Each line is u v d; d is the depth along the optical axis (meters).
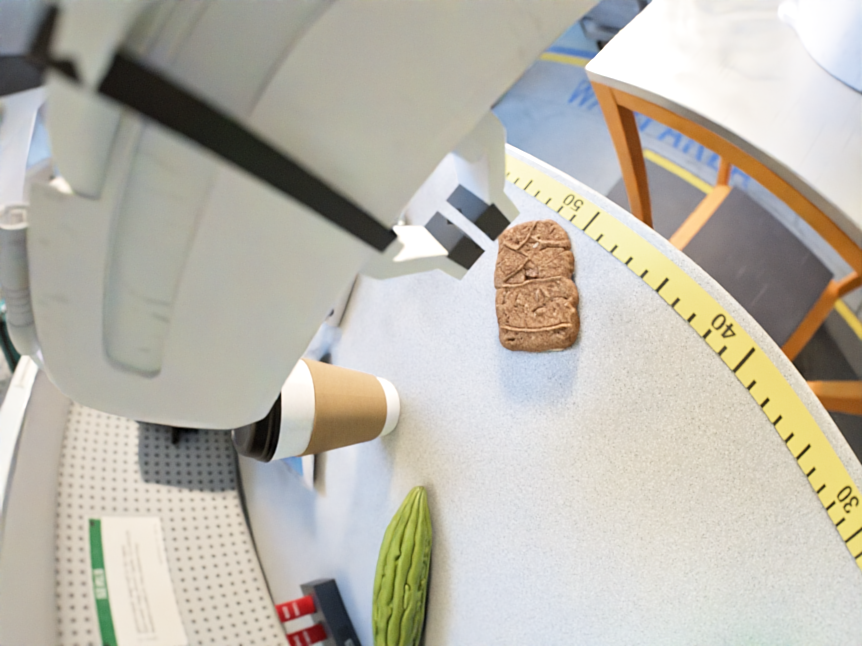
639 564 0.087
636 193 0.356
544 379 0.141
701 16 0.111
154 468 0.395
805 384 0.057
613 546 0.098
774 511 0.053
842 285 0.244
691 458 0.087
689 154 0.710
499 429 0.153
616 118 0.240
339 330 0.283
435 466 0.177
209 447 0.516
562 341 0.132
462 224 0.197
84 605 0.131
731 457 0.075
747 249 0.396
